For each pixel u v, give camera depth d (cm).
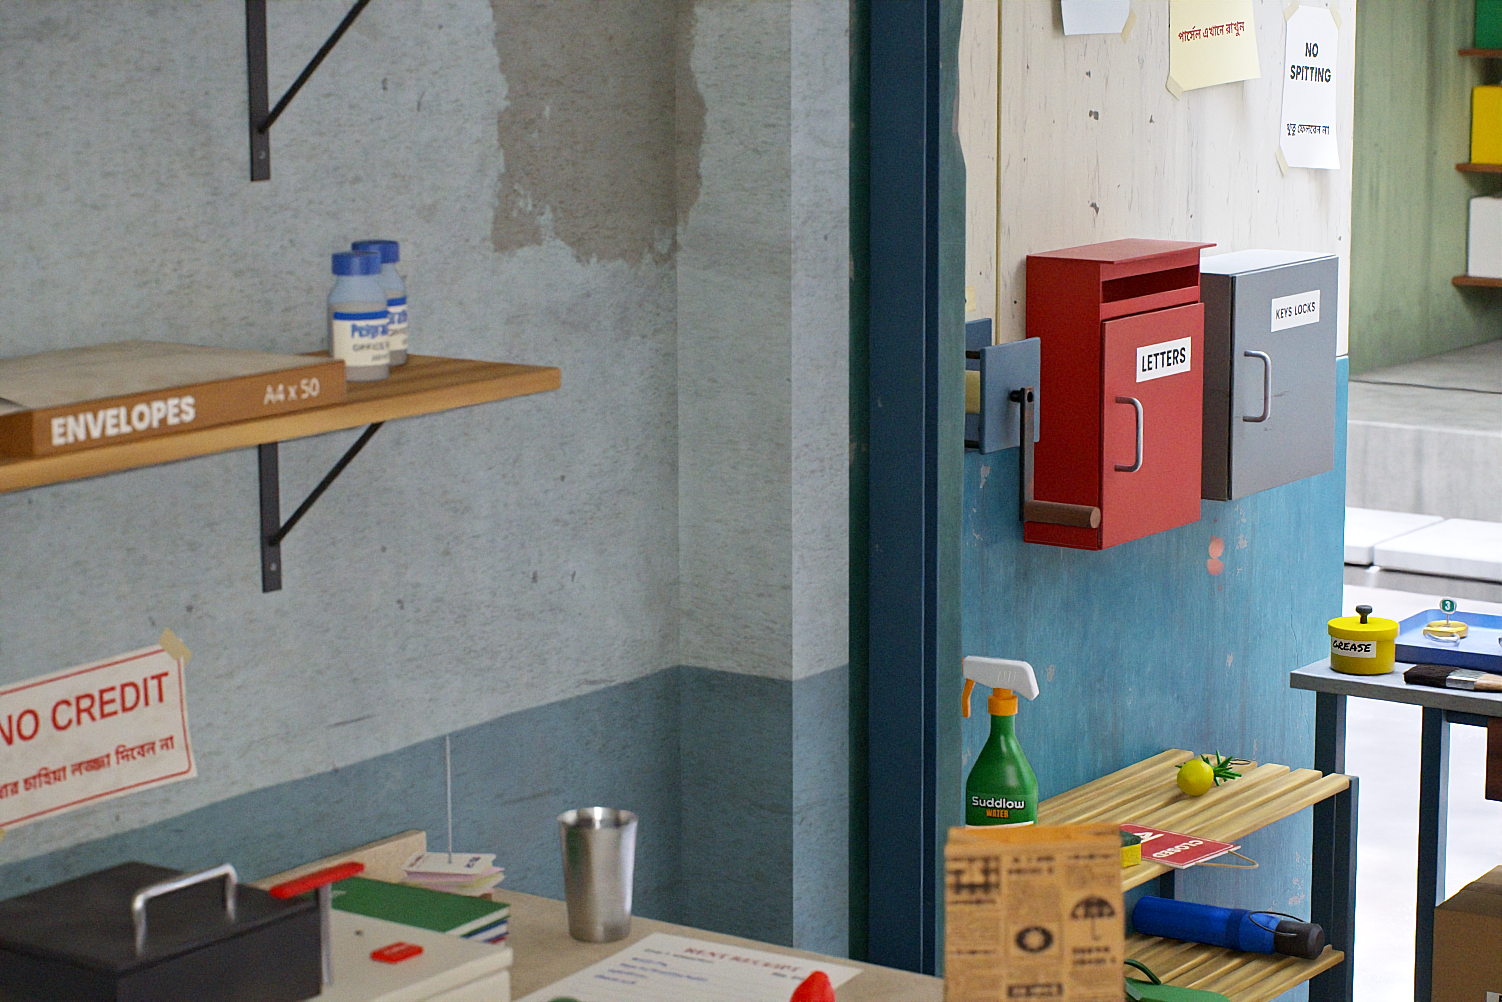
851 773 365.0
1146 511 418.9
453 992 262.2
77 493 290.6
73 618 291.6
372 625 322.3
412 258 321.9
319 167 310.6
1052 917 238.0
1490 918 447.0
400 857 325.9
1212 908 440.0
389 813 326.8
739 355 351.8
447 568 330.2
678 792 363.8
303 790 316.8
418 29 319.4
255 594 309.2
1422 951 482.2
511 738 340.5
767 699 356.0
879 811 366.4
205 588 304.0
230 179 301.6
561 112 337.4
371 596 321.8
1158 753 449.9
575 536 345.6
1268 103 457.6
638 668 356.1
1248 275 430.0
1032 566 419.6
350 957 264.8
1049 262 409.7
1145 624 443.8
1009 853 237.3
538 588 341.6
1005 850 237.3
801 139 345.8
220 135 300.1
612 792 354.5
